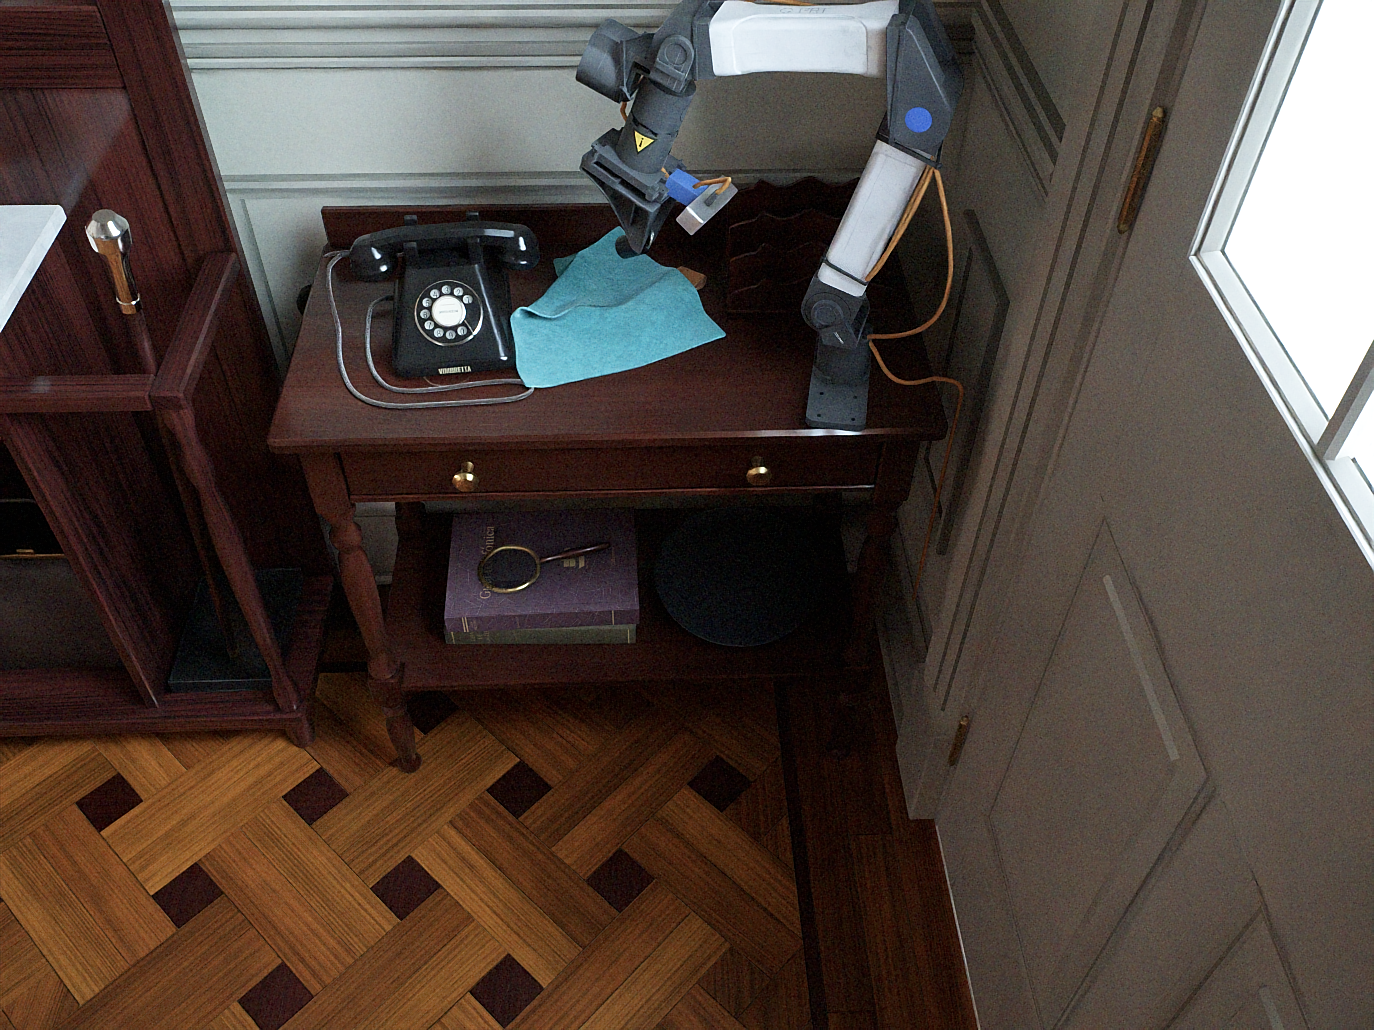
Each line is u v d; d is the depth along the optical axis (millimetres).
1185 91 985
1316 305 1172
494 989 1695
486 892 1797
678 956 1732
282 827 1867
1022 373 1339
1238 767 923
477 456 1438
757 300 1527
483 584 1805
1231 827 936
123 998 1679
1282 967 878
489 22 1475
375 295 1569
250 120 1583
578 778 1936
